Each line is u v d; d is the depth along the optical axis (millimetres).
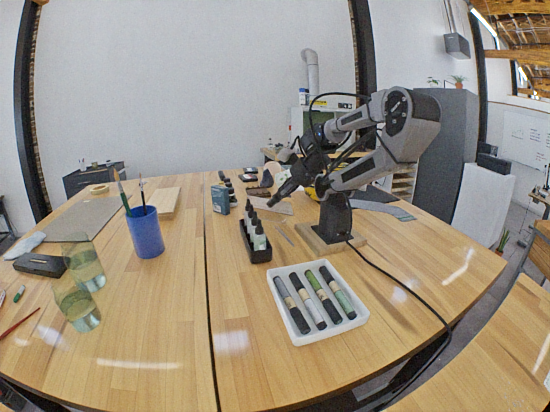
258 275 439
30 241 476
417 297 311
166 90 2193
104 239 572
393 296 335
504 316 179
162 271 450
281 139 2631
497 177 1315
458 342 808
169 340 283
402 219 612
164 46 2010
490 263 325
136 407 165
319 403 550
